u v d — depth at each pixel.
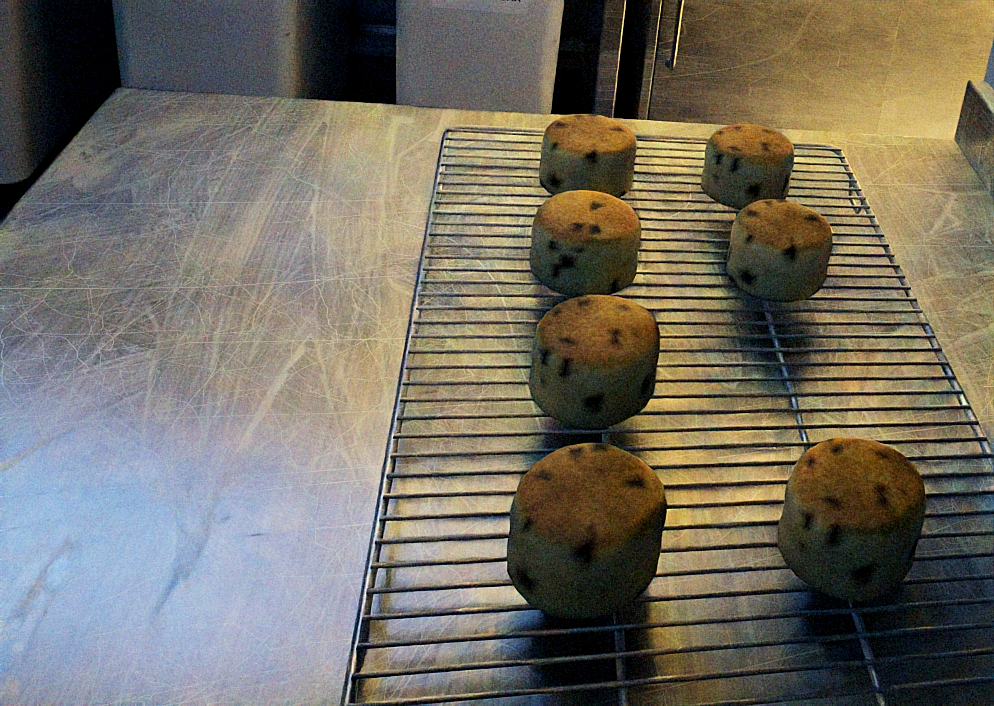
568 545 0.445
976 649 0.505
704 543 0.534
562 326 0.568
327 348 0.613
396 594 0.479
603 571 0.449
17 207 0.680
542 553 0.447
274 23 2.005
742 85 2.305
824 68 2.331
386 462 0.521
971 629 0.492
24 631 0.434
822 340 0.700
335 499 0.519
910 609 0.520
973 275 0.804
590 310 0.583
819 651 0.490
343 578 0.481
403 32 2.070
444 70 2.113
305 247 0.694
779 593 0.515
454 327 0.649
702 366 0.625
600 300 0.593
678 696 0.458
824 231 0.704
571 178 0.750
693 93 2.288
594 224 0.663
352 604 0.470
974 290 0.786
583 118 0.785
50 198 0.694
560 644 0.470
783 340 0.693
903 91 2.420
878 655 0.493
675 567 0.518
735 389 0.642
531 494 0.463
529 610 0.483
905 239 0.835
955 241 0.845
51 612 0.443
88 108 2.528
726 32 2.250
